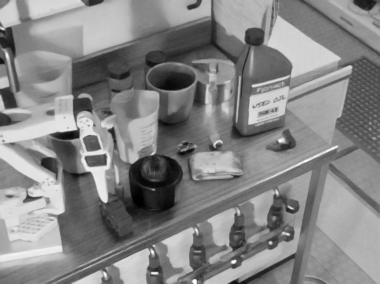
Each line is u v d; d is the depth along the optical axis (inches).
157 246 56.95
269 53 53.18
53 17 56.02
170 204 51.09
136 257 56.19
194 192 53.00
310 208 62.44
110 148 45.19
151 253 54.67
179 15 63.66
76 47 59.18
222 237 61.97
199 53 66.06
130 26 61.15
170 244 57.87
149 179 50.03
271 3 59.47
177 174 50.74
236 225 59.01
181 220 50.43
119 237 49.45
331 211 99.61
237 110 56.83
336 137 111.31
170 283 61.70
